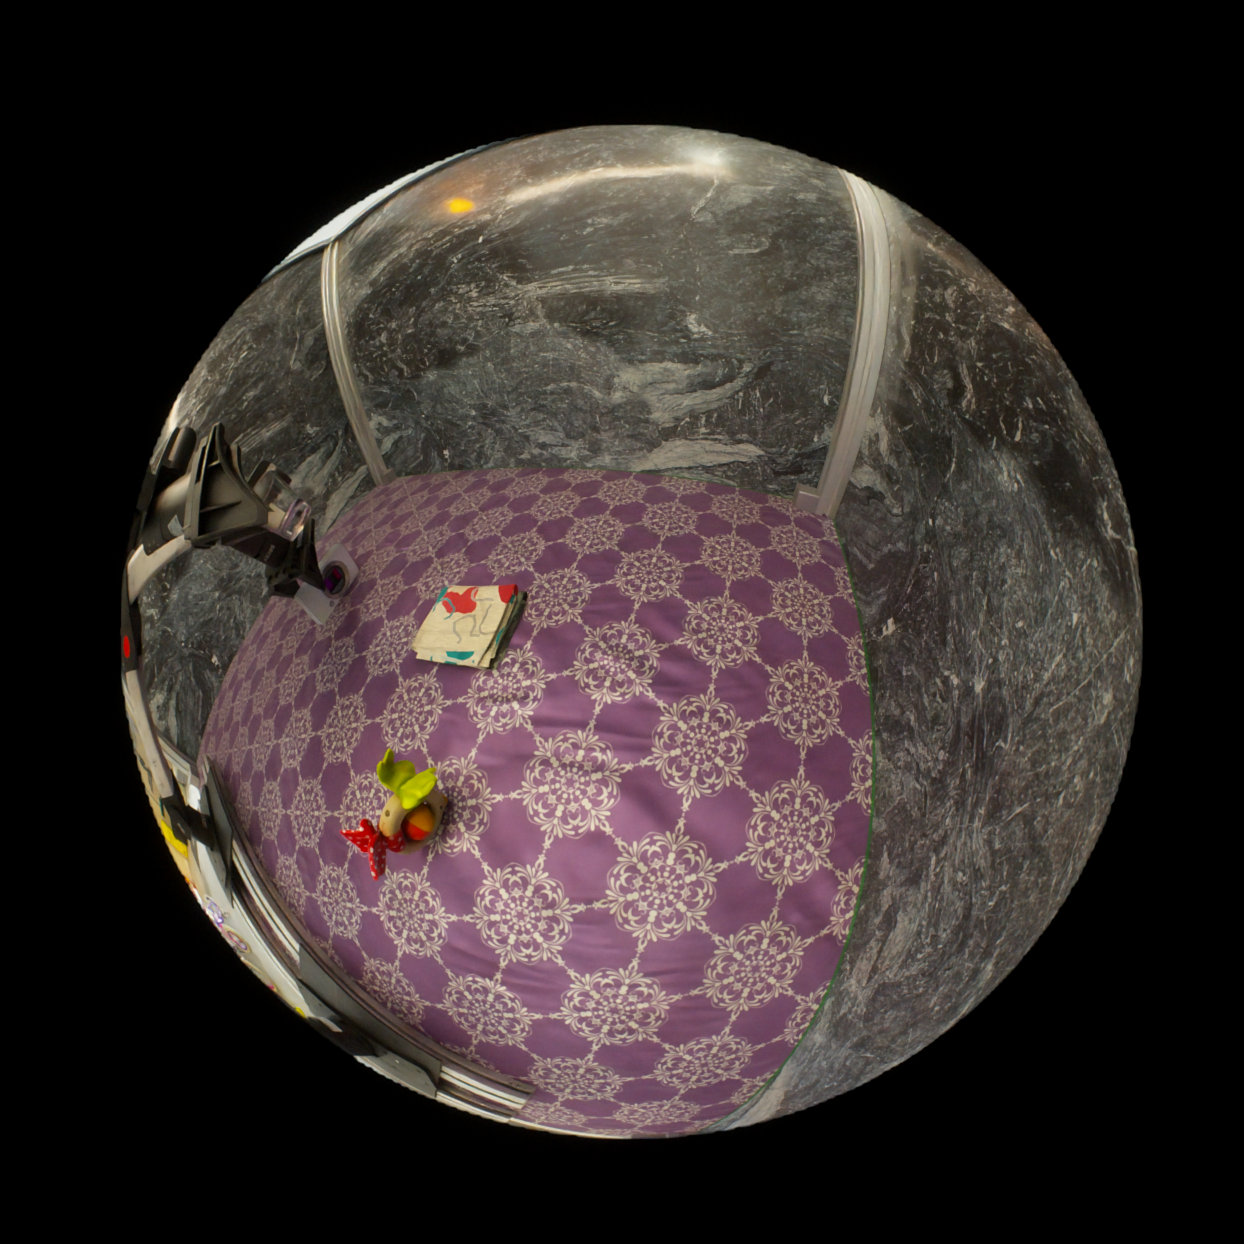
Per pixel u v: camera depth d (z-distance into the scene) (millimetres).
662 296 295
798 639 333
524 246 219
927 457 195
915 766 177
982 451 110
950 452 155
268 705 279
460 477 636
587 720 288
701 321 318
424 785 184
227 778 176
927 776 158
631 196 125
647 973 148
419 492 619
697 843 218
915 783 169
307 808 203
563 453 583
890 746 224
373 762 253
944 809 124
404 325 337
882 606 296
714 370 382
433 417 549
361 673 320
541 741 276
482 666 315
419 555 457
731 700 295
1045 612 68
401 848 167
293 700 290
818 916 162
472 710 294
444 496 583
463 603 360
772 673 310
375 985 86
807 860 197
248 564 358
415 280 241
